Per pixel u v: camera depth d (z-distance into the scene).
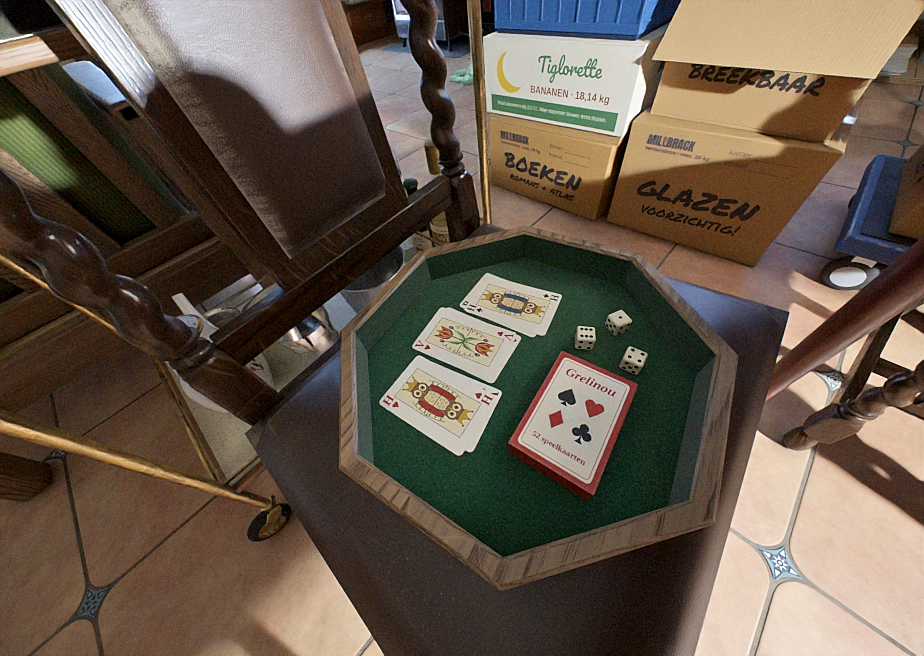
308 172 0.267
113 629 0.593
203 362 0.269
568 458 0.219
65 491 0.767
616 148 1.003
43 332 0.698
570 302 0.330
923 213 0.703
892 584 0.516
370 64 3.020
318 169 0.272
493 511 0.222
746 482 0.624
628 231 1.123
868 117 1.415
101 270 0.205
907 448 0.629
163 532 0.686
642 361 0.263
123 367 0.993
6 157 0.551
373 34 3.655
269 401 0.323
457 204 0.435
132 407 0.896
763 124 0.778
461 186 0.421
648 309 0.305
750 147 0.790
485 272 0.373
